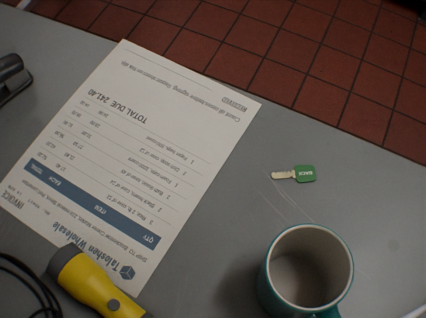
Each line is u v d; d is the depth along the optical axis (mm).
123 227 492
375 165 536
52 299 453
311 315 387
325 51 1571
